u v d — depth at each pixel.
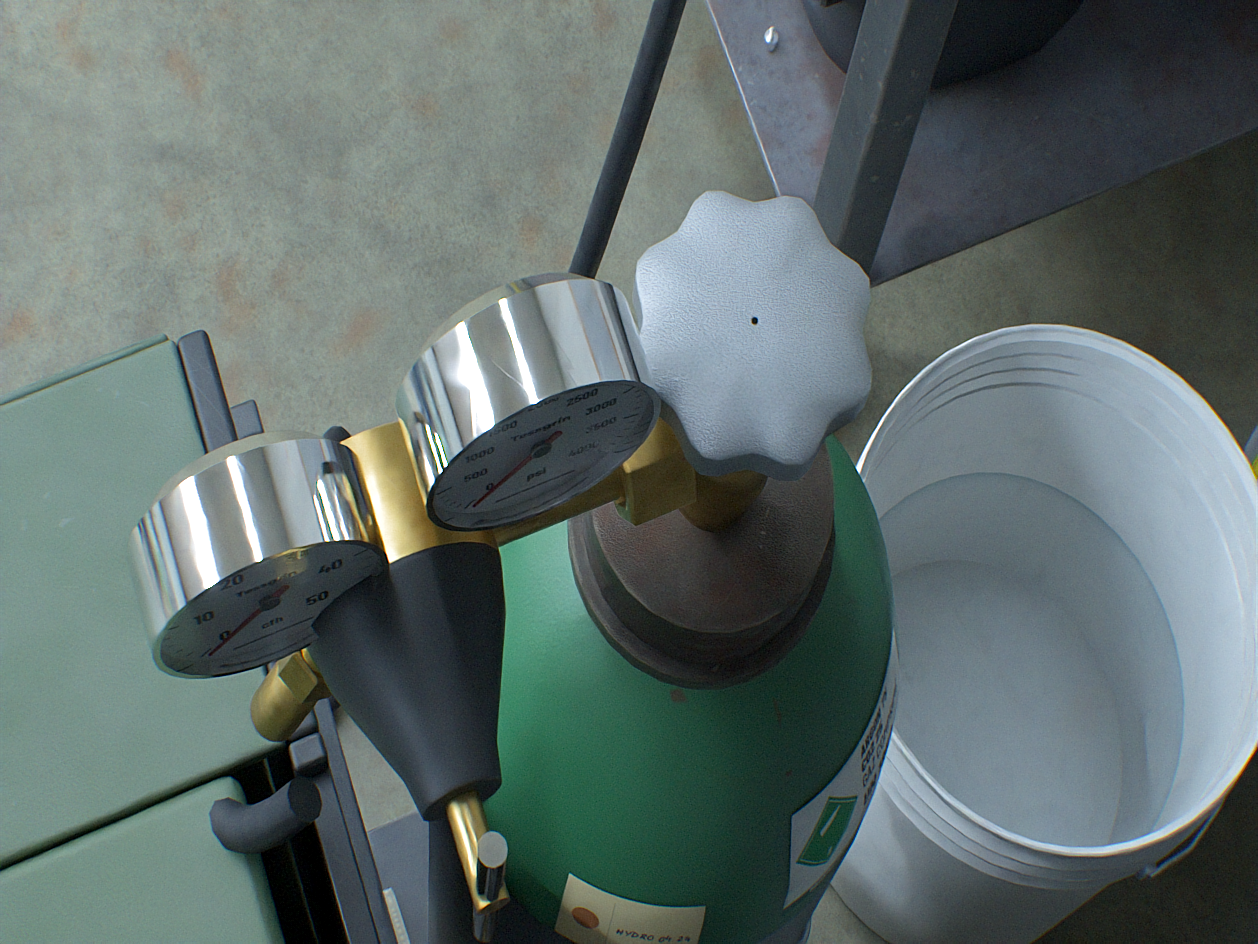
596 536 0.699
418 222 1.898
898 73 1.424
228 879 0.744
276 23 1.947
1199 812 1.412
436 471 0.568
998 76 1.745
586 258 1.516
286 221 1.889
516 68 1.951
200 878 0.743
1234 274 1.942
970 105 1.735
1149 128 1.741
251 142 1.910
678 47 1.969
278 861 1.091
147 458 0.787
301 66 1.936
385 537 0.615
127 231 1.875
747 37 1.738
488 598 0.626
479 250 1.894
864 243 1.615
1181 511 1.579
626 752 0.733
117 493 0.782
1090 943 1.750
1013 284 1.923
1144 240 1.946
